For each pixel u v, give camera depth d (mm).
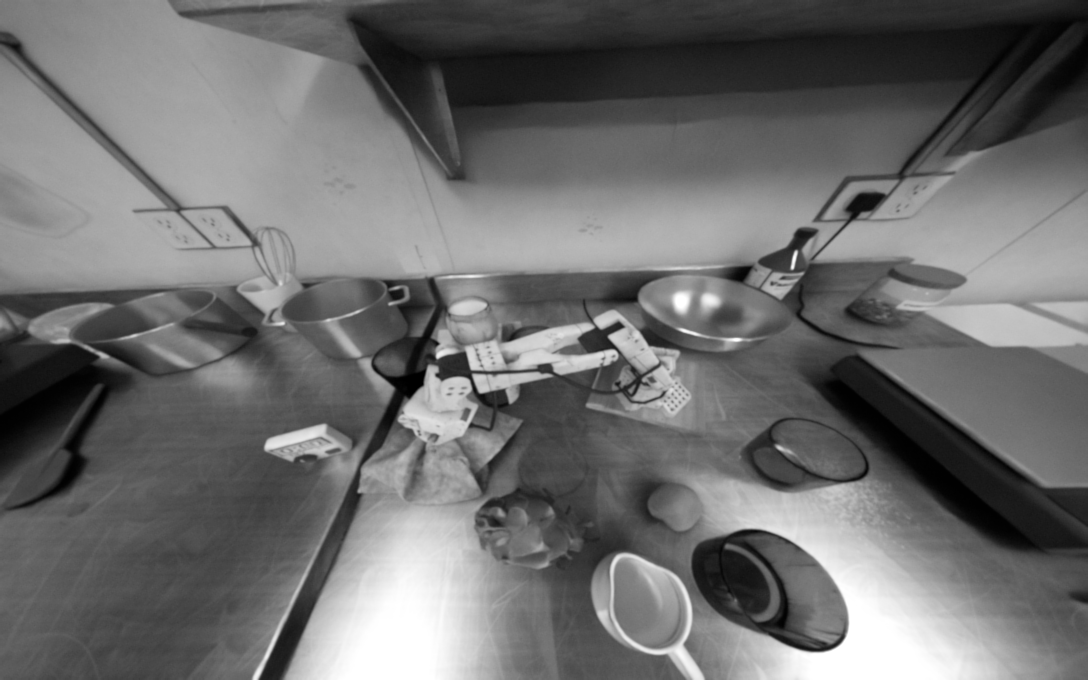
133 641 268
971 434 326
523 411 456
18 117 444
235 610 282
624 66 402
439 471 362
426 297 706
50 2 354
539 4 210
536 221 583
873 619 259
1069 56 381
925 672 234
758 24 298
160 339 515
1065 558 286
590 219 581
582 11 230
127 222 580
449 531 328
